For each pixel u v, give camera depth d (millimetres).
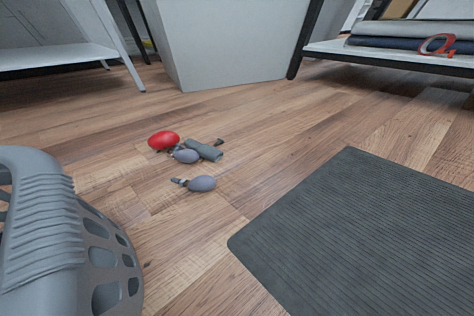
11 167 151
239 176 451
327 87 976
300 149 536
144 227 346
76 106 817
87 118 719
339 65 1374
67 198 123
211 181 378
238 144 561
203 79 909
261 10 728
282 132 614
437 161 485
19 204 110
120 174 462
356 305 247
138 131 633
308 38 874
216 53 816
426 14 1616
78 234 111
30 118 726
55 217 107
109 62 1437
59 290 83
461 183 422
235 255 302
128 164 493
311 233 328
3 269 85
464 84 983
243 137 593
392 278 271
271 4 722
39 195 114
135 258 276
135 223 353
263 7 721
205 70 870
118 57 781
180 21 662
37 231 97
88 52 842
